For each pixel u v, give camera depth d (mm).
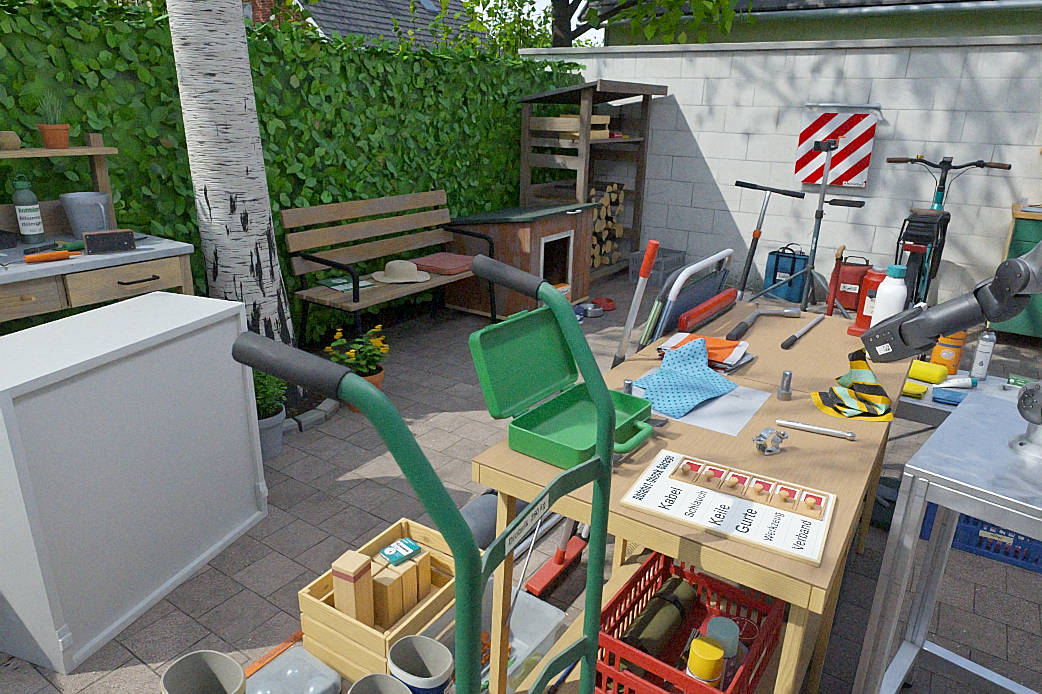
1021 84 4316
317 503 2450
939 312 1347
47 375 1548
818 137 4959
